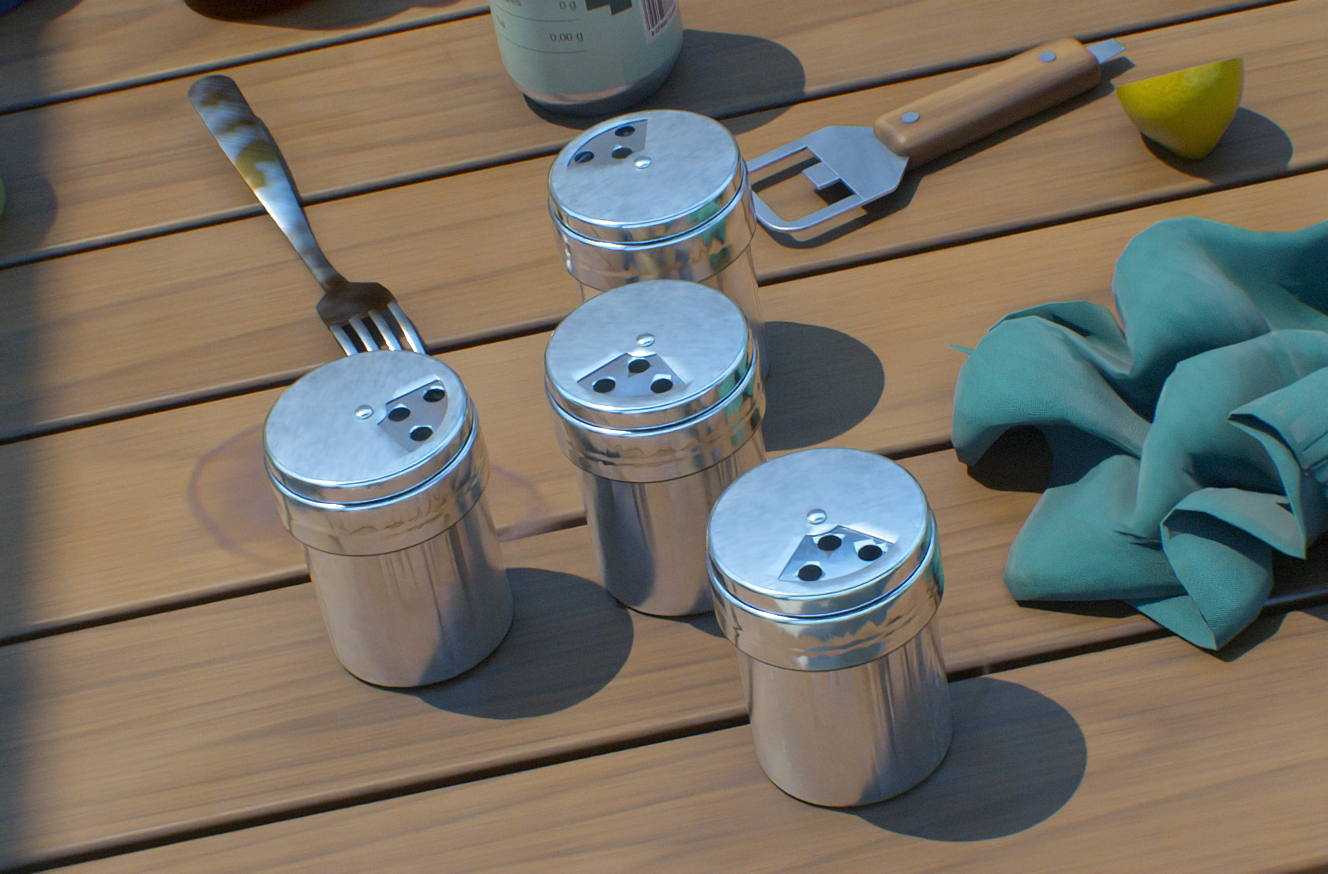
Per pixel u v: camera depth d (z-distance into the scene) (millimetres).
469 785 967
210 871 957
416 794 968
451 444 955
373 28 1281
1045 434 1035
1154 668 959
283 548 1059
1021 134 1163
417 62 1258
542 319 1127
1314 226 1039
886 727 919
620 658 997
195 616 1041
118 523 1081
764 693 919
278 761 987
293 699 1006
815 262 1127
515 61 1203
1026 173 1146
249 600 1043
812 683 906
